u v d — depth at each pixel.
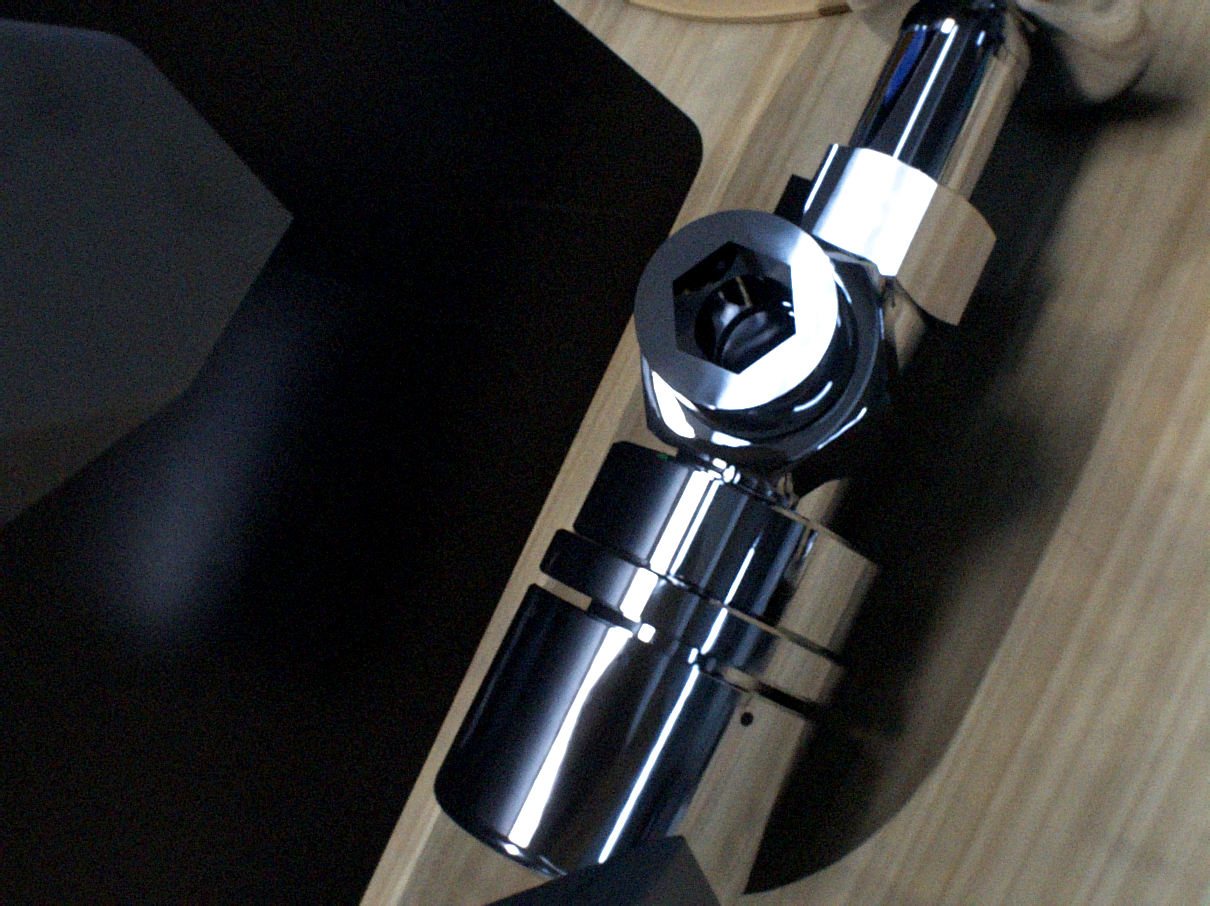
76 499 0.200
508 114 0.233
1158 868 0.177
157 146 0.090
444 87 0.224
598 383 0.255
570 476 0.260
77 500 0.200
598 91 0.243
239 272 0.089
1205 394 0.197
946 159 0.202
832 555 0.191
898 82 0.205
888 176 0.198
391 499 0.233
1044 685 0.196
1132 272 0.210
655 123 0.252
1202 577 0.188
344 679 0.234
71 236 0.077
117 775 0.211
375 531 0.232
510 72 0.231
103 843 0.212
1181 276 0.205
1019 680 0.198
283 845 0.232
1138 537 0.195
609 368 0.264
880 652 0.212
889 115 0.204
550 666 0.191
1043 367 0.213
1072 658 0.195
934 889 0.194
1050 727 0.193
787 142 0.259
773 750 0.190
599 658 0.188
